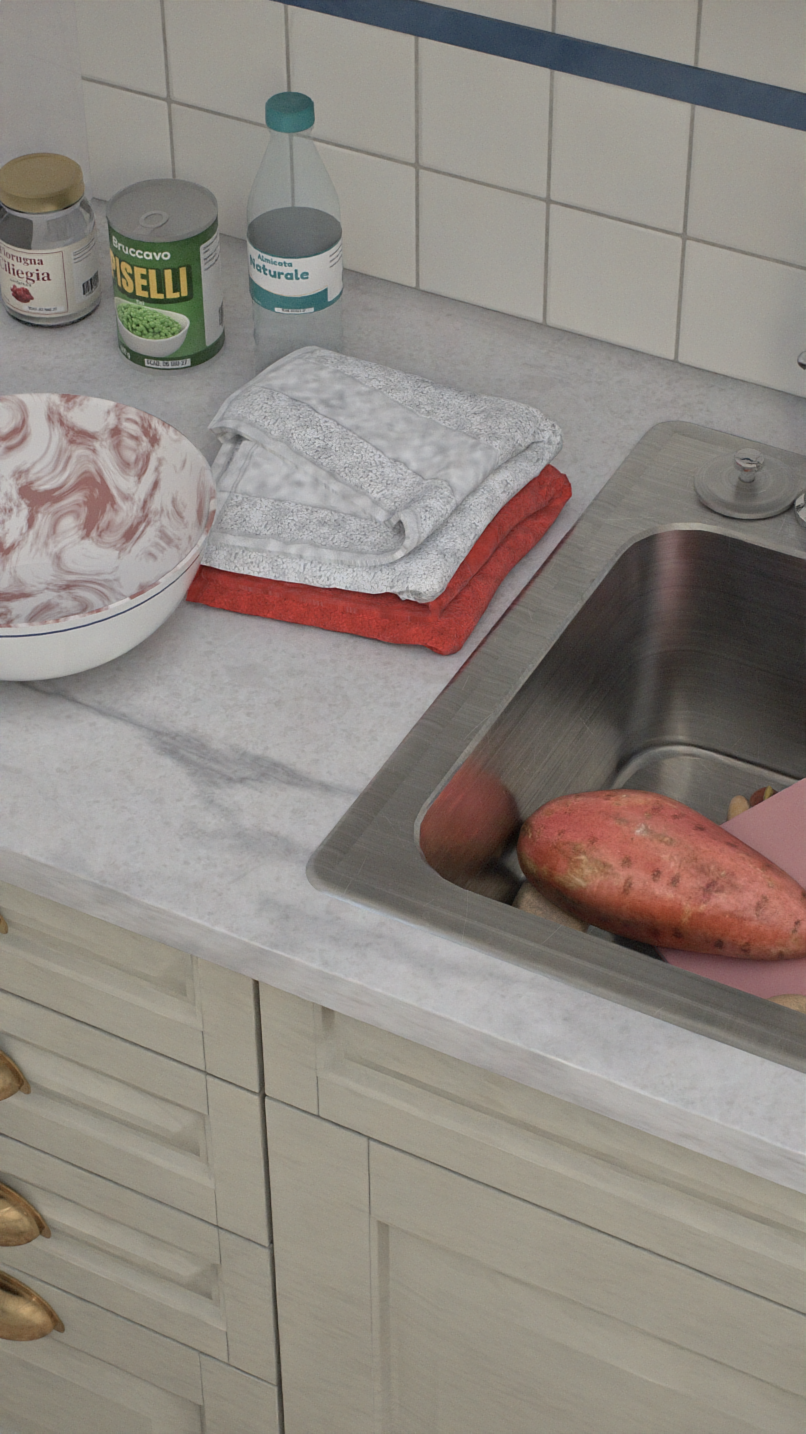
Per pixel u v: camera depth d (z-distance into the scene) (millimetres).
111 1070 1733
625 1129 1535
